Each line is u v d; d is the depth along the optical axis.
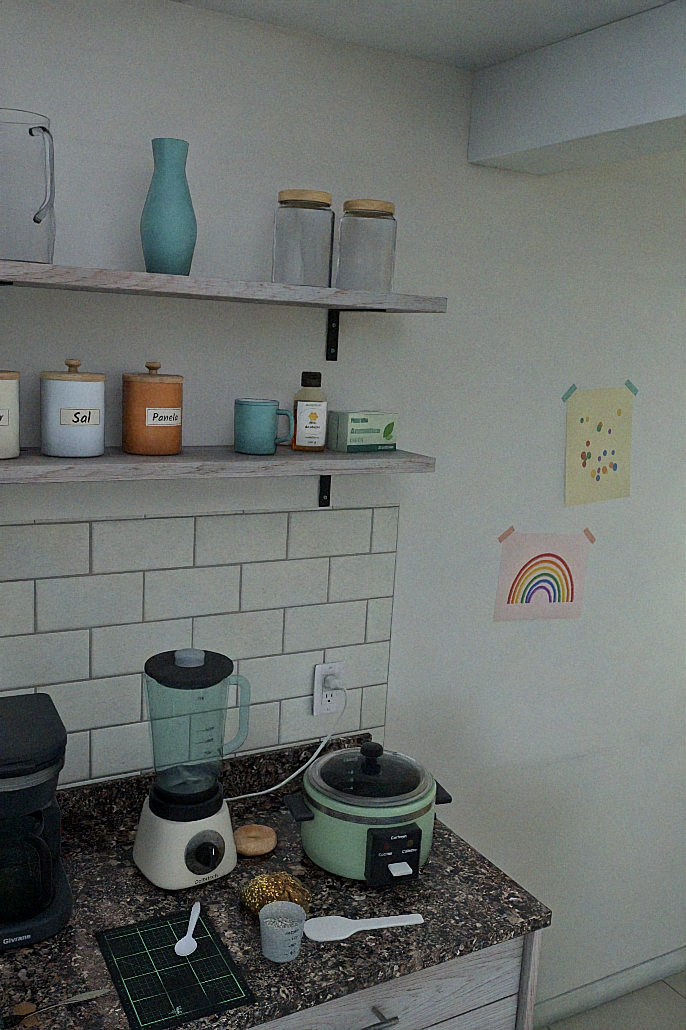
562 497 2.276
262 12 1.649
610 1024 2.627
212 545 1.847
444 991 1.559
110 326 1.670
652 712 2.590
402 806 1.616
